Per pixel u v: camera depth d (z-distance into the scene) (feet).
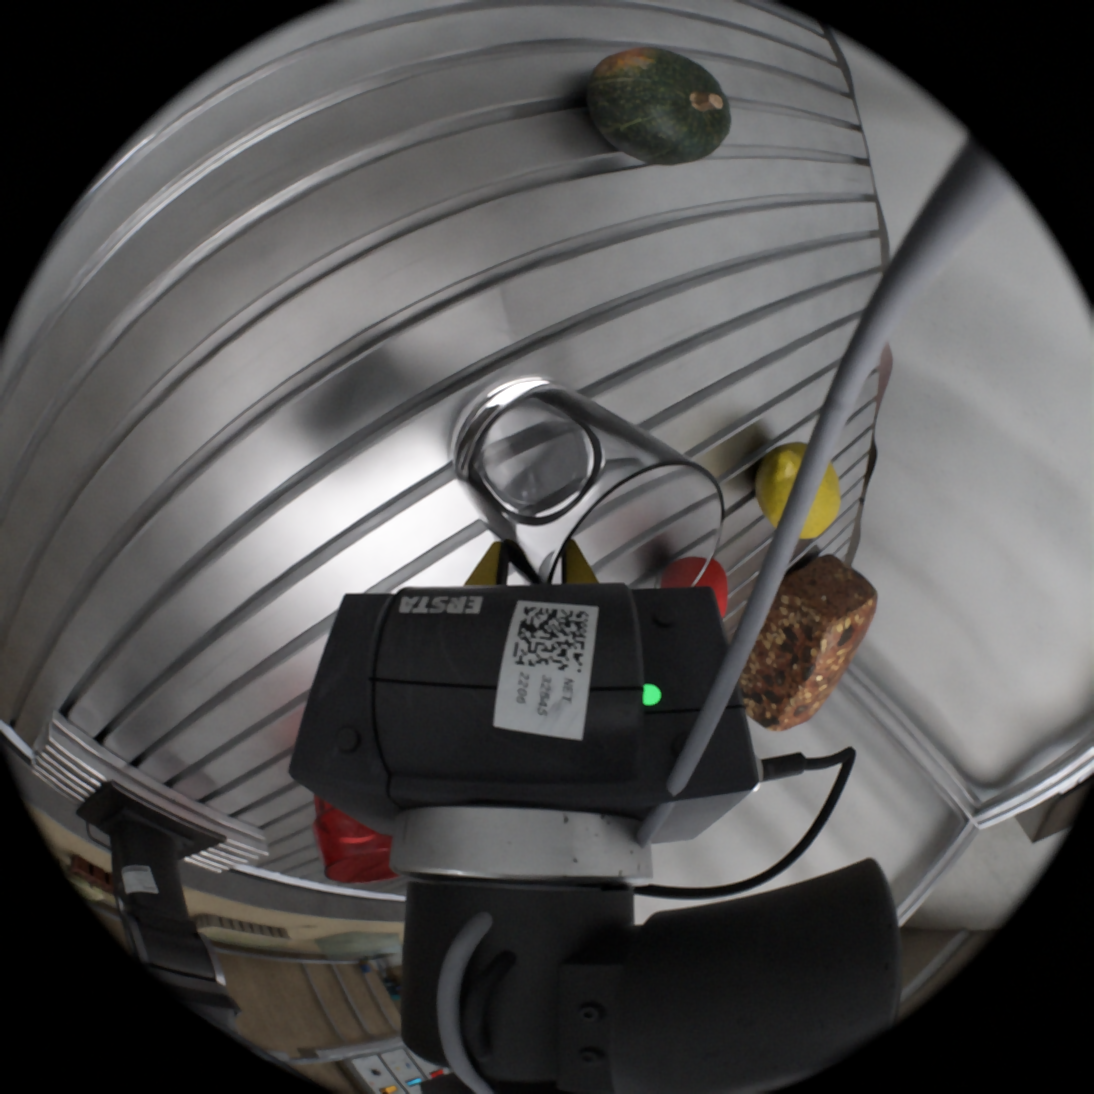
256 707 0.790
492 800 0.268
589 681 0.264
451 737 0.262
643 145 0.440
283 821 1.056
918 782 1.794
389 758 0.268
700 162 0.576
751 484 1.181
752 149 0.617
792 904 0.166
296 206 0.384
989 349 0.767
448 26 0.262
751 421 1.040
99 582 0.470
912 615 1.781
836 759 0.336
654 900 1.924
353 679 0.337
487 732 0.261
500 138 0.443
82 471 0.401
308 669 0.810
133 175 0.183
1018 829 1.977
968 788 1.434
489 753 0.263
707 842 2.114
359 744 0.295
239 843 0.876
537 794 0.270
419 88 0.338
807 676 1.530
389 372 0.596
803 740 2.287
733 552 1.331
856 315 1.047
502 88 0.383
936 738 1.795
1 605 0.293
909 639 1.844
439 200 0.475
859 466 1.523
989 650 1.271
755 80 0.456
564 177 0.553
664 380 0.840
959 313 0.813
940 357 0.984
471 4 0.239
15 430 0.240
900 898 1.279
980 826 1.202
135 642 0.560
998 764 1.232
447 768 0.269
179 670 0.650
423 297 0.554
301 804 1.046
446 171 0.449
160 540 0.520
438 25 0.254
